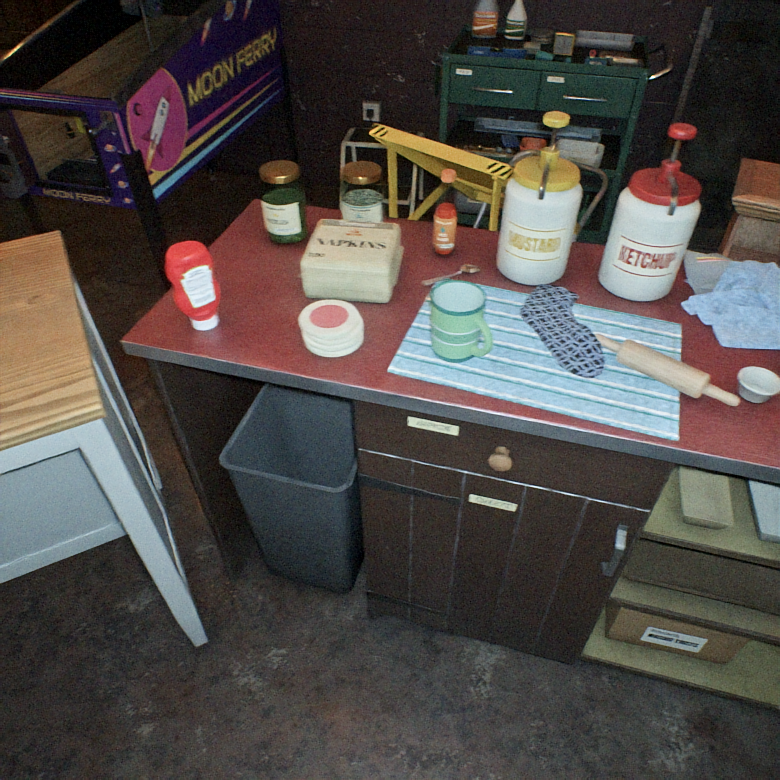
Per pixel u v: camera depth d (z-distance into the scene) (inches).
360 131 120.64
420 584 55.22
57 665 61.48
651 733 56.75
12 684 60.17
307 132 130.92
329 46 117.77
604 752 55.63
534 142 105.57
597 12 102.33
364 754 55.60
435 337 38.91
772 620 49.67
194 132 93.81
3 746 56.21
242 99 105.64
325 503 53.95
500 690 59.55
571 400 37.26
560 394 37.64
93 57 99.19
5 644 63.04
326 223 46.68
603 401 37.19
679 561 53.44
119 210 130.24
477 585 52.61
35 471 54.21
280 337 42.02
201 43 91.37
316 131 130.21
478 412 37.12
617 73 89.84
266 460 63.68
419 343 41.25
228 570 66.36
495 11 100.57
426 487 45.11
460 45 100.37
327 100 125.02
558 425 36.08
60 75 93.52
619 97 91.90
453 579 53.03
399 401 38.38
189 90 90.64
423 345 41.09
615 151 106.59
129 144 80.29
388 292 43.95
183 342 41.68
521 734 56.74
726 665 57.03
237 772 54.62
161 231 90.08
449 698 59.04
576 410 36.65
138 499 45.42
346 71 120.07
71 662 61.68
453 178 45.13
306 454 68.91
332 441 66.17
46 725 57.47
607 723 57.38
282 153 135.89
